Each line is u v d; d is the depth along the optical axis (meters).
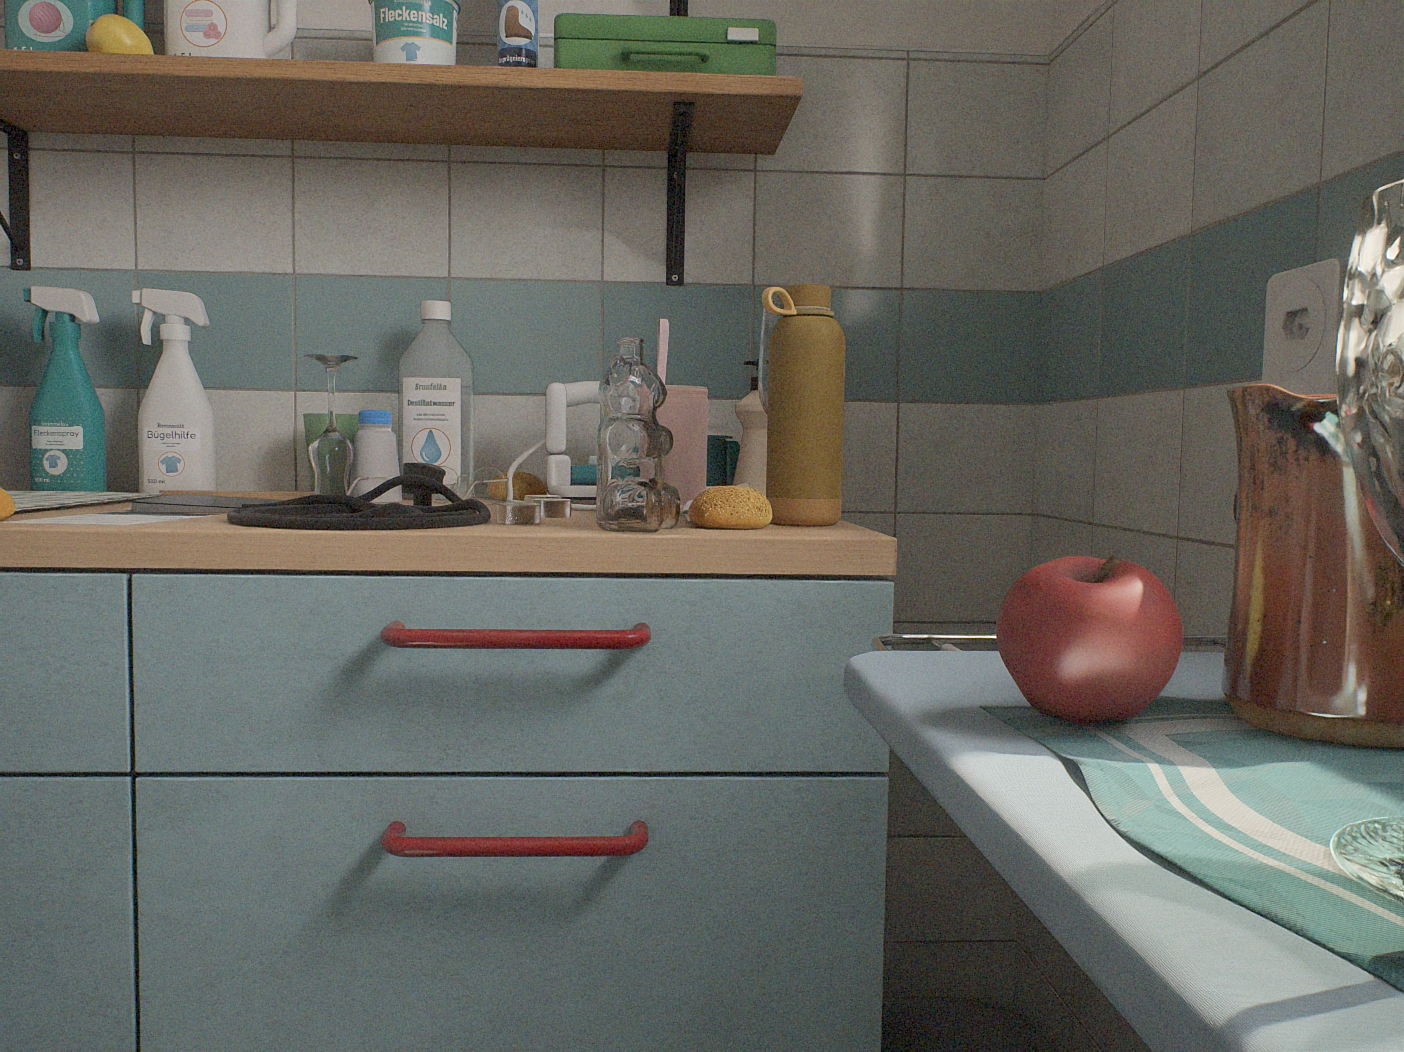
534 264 1.421
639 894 0.869
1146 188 1.157
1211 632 1.017
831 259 1.441
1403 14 0.772
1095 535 1.275
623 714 0.858
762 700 0.864
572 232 1.420
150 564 0.832
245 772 0.848
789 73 1.421
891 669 0.537
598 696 0.856
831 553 0.860
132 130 1.357
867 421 1.458
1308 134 0.879
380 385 1.421
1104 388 1.255
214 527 0.857
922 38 1.433
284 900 0.854
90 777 0.842
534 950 0.868
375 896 0.858
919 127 1.435
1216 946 0.238
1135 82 1.186
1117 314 1.223
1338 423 0.391
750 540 0.855
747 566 0.857
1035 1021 1.443
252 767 0.846
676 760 0.863
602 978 0.872
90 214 1.387
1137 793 0.341
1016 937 1.517
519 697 0.853
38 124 1.338
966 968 1.518
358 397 1.420
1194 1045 0.213
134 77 1.160
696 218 1.428
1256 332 0.949
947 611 1.481
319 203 1.401
